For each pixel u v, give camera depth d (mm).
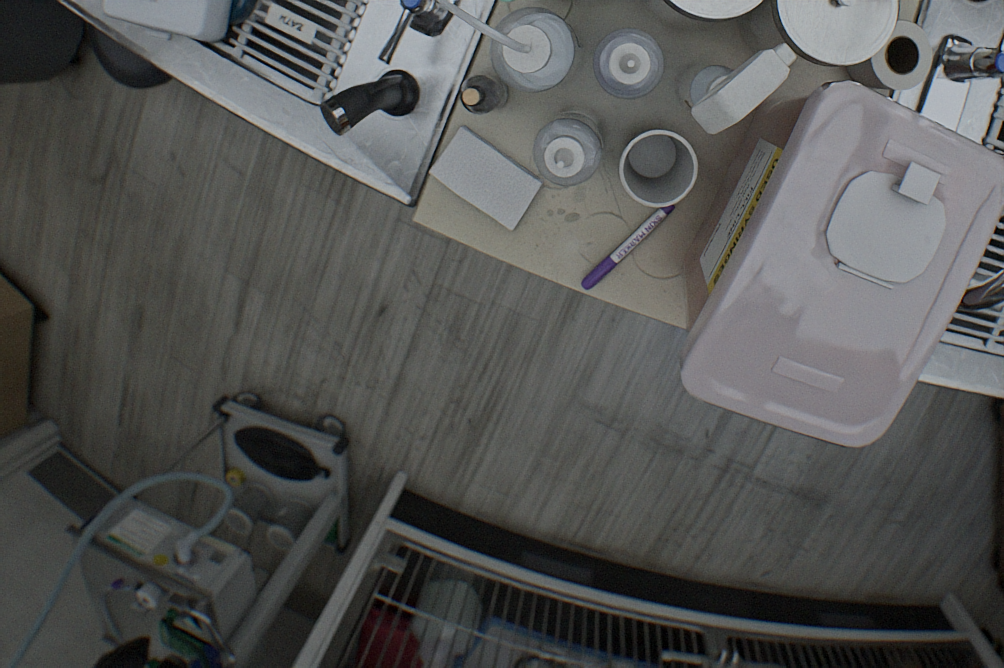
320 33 806
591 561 1376
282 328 1477
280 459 1278
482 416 1460
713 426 1461
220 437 1274
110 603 636
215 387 1448
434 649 846
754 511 1427
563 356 1483
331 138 645
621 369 1480
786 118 500
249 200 1516
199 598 652
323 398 1455
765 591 1387
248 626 726
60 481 1238
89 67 1549
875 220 400
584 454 1449
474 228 636
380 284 1498
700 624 1154
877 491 1430
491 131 647
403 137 646
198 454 1416
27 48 1231
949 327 626
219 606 681
